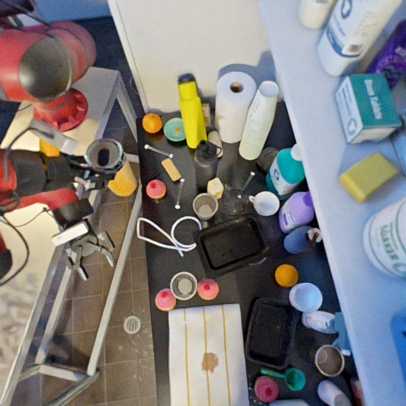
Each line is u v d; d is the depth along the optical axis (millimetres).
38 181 443
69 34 558
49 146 461
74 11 2385
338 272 407
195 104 939
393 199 441
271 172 923
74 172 512
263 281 905
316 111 492
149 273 913
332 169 457
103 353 1646
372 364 370
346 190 441
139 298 1742
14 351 819
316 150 468
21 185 418
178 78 953
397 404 355
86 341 1667
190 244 942
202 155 782
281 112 1101
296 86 508
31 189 439
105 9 2407
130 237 1720
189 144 1008
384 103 433
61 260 1815
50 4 2302
